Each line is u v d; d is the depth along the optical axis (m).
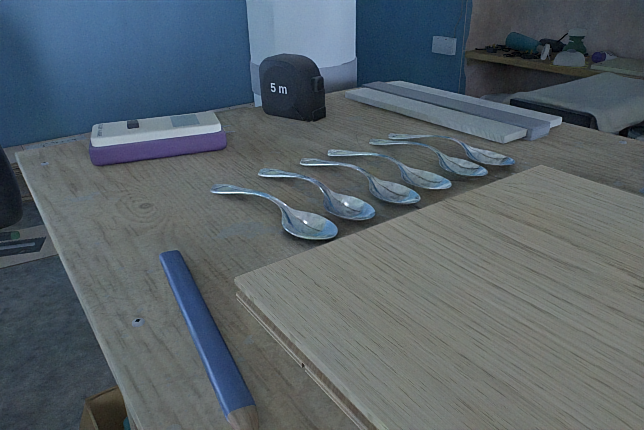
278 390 0.233
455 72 2.936
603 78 2.062
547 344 0.234
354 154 0.478
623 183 0.427
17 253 1.946
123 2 2.826
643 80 2.013
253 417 0.213
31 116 2.773
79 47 2.784
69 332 1.533
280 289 0.278
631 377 0.215
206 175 0.467
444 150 0.509
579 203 0.361
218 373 0.233
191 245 0.354
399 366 0.224
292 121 0.612
